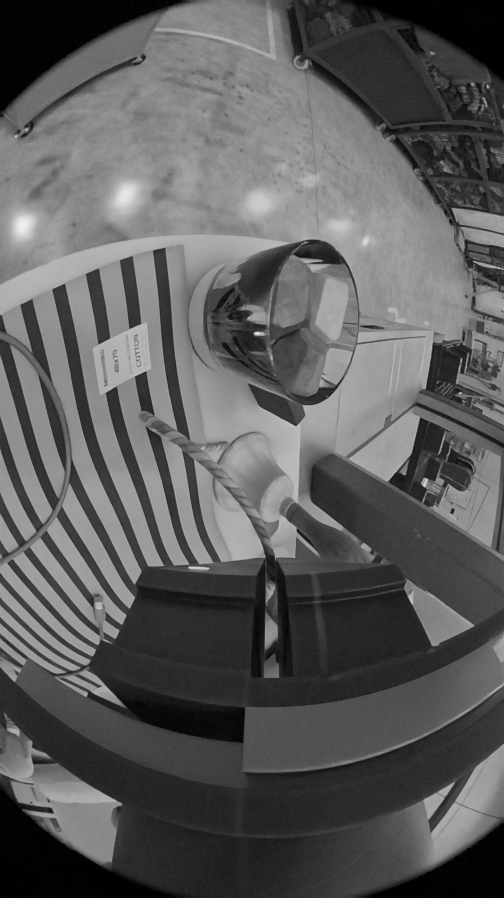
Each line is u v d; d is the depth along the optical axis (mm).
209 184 727
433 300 2873
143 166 521
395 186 1454
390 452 875
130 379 147
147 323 141
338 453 558
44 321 93
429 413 883
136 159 485
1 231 255
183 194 689
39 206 331
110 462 157
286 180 918
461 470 5404
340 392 501
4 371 82
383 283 1820
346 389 512
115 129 339
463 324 5409
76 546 152
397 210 1599
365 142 1041
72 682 169
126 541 186
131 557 194
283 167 867
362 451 681
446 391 1523
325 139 884
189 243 138
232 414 221
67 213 433
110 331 126
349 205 1243
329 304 131
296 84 547
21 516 112
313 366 126
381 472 878
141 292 130
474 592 264
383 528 406
